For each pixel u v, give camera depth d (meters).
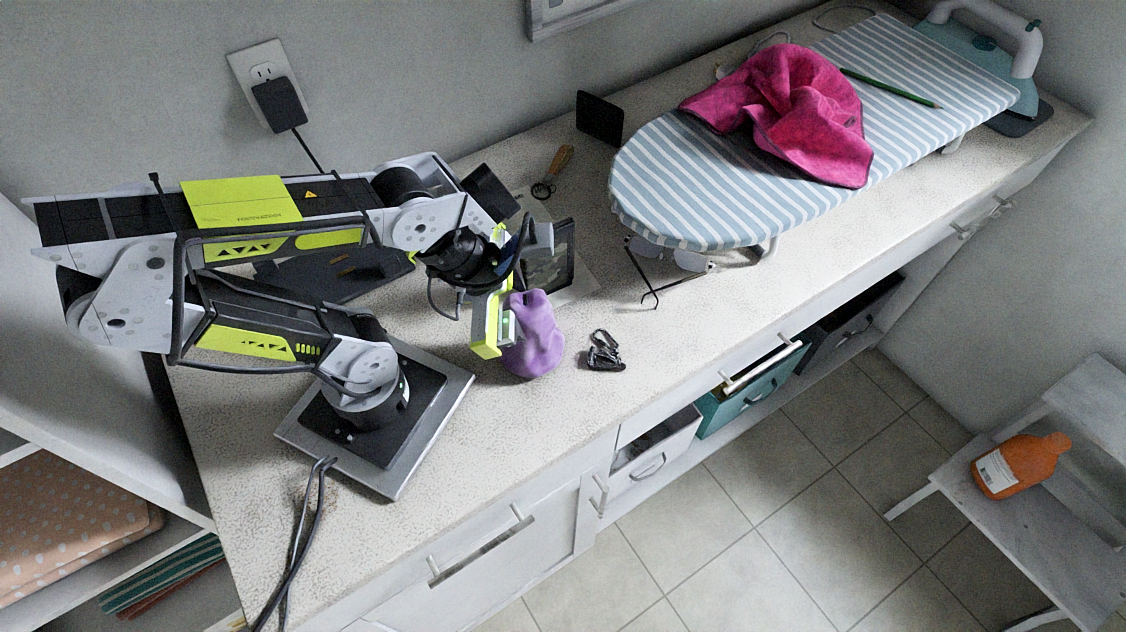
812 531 1.573
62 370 0.627
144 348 0.482
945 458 1.681
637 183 0.874
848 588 1.496
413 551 0.711
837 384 1.812
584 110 1.061
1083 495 1.405
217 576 1.093
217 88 0.770
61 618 1.056
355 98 0.888
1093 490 1.480
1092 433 1.198
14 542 0.740
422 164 0.584
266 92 0.777
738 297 0.896
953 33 1.133
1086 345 1.333
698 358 0.838
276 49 0.772
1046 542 1.316
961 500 1.368
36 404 0.550
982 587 1.495
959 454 1.429
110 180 0.778
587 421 0.786
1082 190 1.200
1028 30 1.032
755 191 0.863
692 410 1.424
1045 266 1.330
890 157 0.901
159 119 0.758
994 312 1.486
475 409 0.797
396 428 0.754
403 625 1.000
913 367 1.792
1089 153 1.161
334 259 0.924
